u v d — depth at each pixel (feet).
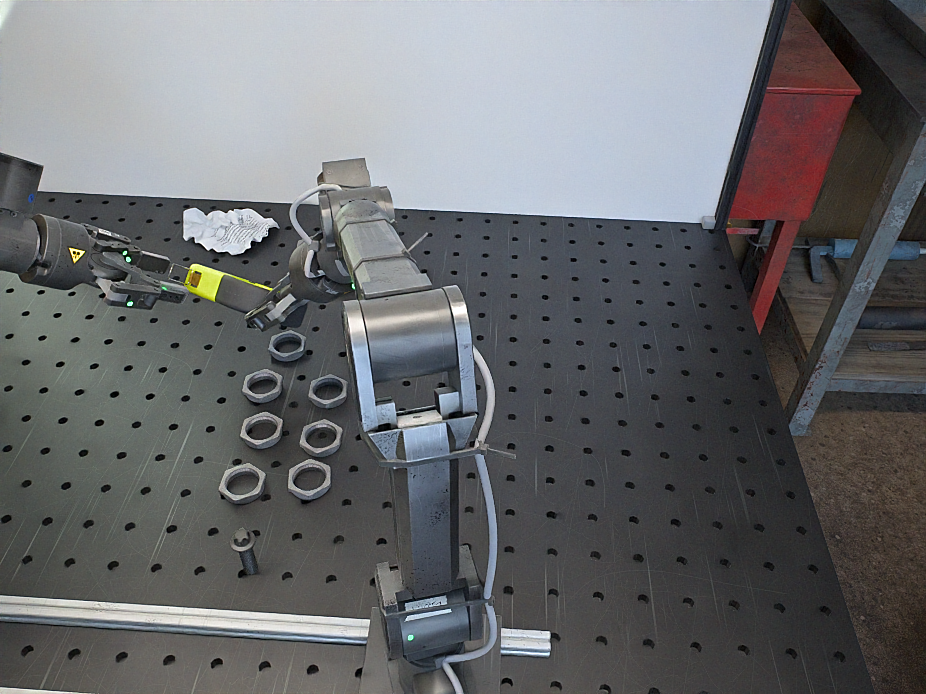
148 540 3.038
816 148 4.957
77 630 2.767
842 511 6.061
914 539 5.887
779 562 3.014
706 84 4.124
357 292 2.049
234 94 4.323
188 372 3.710
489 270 4.326
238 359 3.780
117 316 3.994
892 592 5.561
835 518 6.013
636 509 3.182
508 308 4.092
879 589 5.577
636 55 4.043
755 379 3.785
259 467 3.306
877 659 5.200
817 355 6.044
